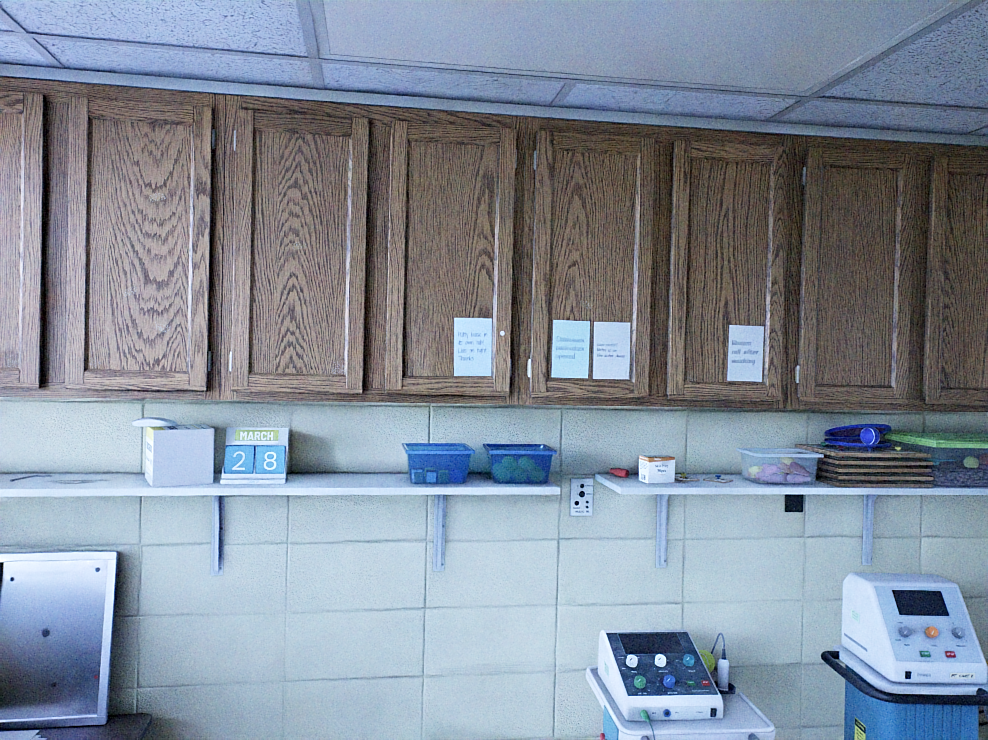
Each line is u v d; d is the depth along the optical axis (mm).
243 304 1954
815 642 2549
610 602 2445
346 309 1996
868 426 2361
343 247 1995
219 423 2263
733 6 1486
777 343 2167
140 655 2241
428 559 2359
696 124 2148
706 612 2493
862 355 2213
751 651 2517
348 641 2327
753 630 2517
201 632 2264
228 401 2266
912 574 2371
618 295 2105
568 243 2082
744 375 2160
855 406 2227
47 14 1610
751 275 2160
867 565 2573
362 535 2328
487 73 1853
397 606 2347
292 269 1977
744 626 2512
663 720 1985
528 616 2407
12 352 1884
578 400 2107
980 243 2261
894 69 1793
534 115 2081
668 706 1979
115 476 2168
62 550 2206
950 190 2245
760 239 2162
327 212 1988
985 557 2635
